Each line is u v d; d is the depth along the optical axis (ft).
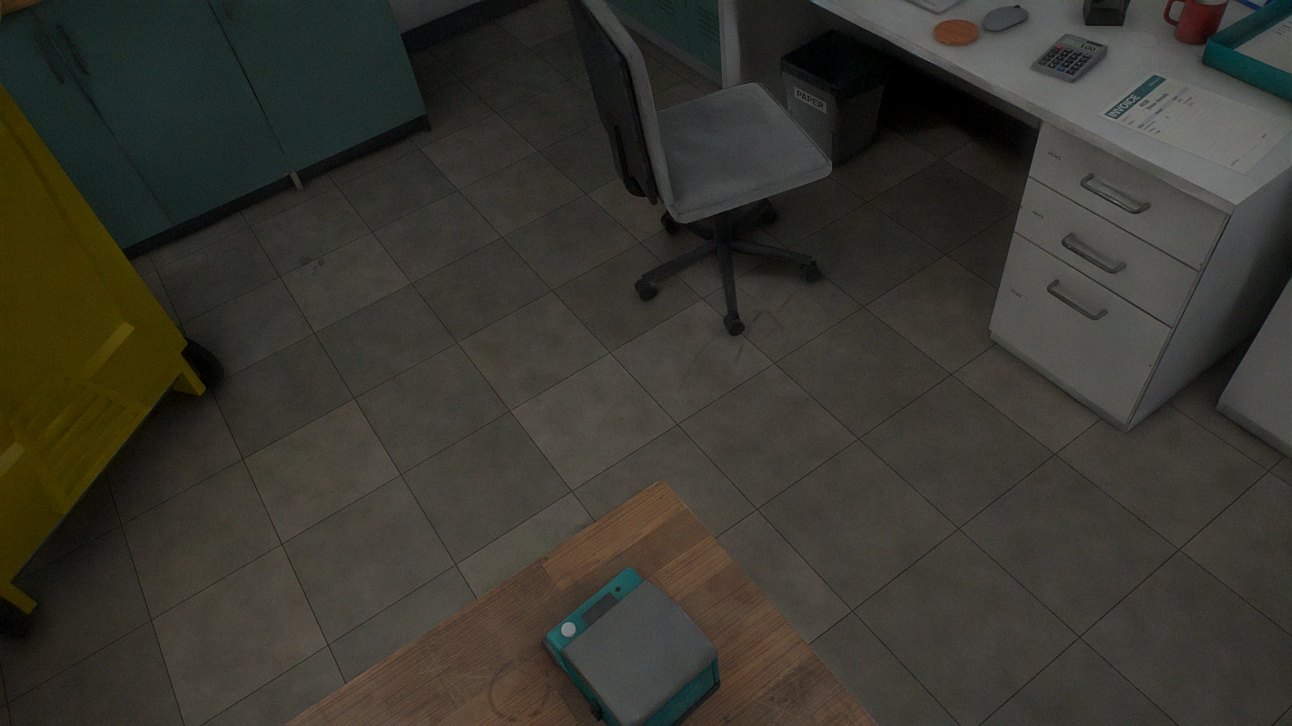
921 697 5.937
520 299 8.890
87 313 7.007
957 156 9.642
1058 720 5.750
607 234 9.405
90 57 8.444
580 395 7.984
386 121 10.577
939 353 7.865
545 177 10.178
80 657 6.786
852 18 7.157
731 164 7.504
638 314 8.578
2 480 6.477
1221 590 6.198
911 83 10.455
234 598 6.986
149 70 8.798
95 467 7.107
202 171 9.670
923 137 9.924
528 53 12.051
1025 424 7.278
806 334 8.180
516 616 3.346
